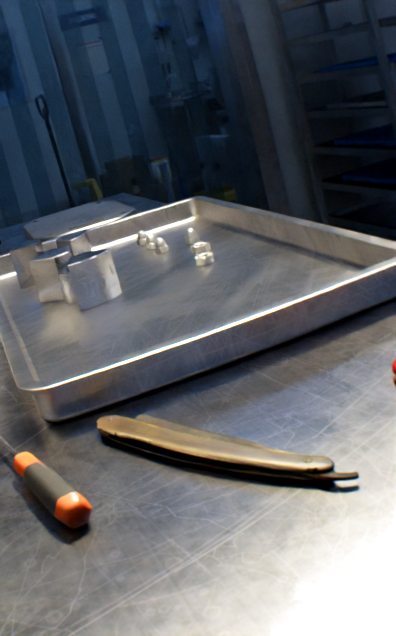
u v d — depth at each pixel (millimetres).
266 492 291
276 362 420
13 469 378
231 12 2631
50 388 406
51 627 241
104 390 420
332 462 283
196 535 276
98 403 420
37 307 677
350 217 2651
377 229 2366
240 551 257
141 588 251
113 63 5908
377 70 2082
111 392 421
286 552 247
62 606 252
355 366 381
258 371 416
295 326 438
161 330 523
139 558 271
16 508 336
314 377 385
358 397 346
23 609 255
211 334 419
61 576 272
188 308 555
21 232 1160
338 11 2741
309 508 269
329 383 372
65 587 264
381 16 2789
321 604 212
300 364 407
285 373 401
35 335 593
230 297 552
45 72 5800
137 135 6035
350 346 408
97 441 386
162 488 320
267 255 635
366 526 245
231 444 324
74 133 5918
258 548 255
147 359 414
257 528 268
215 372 433
